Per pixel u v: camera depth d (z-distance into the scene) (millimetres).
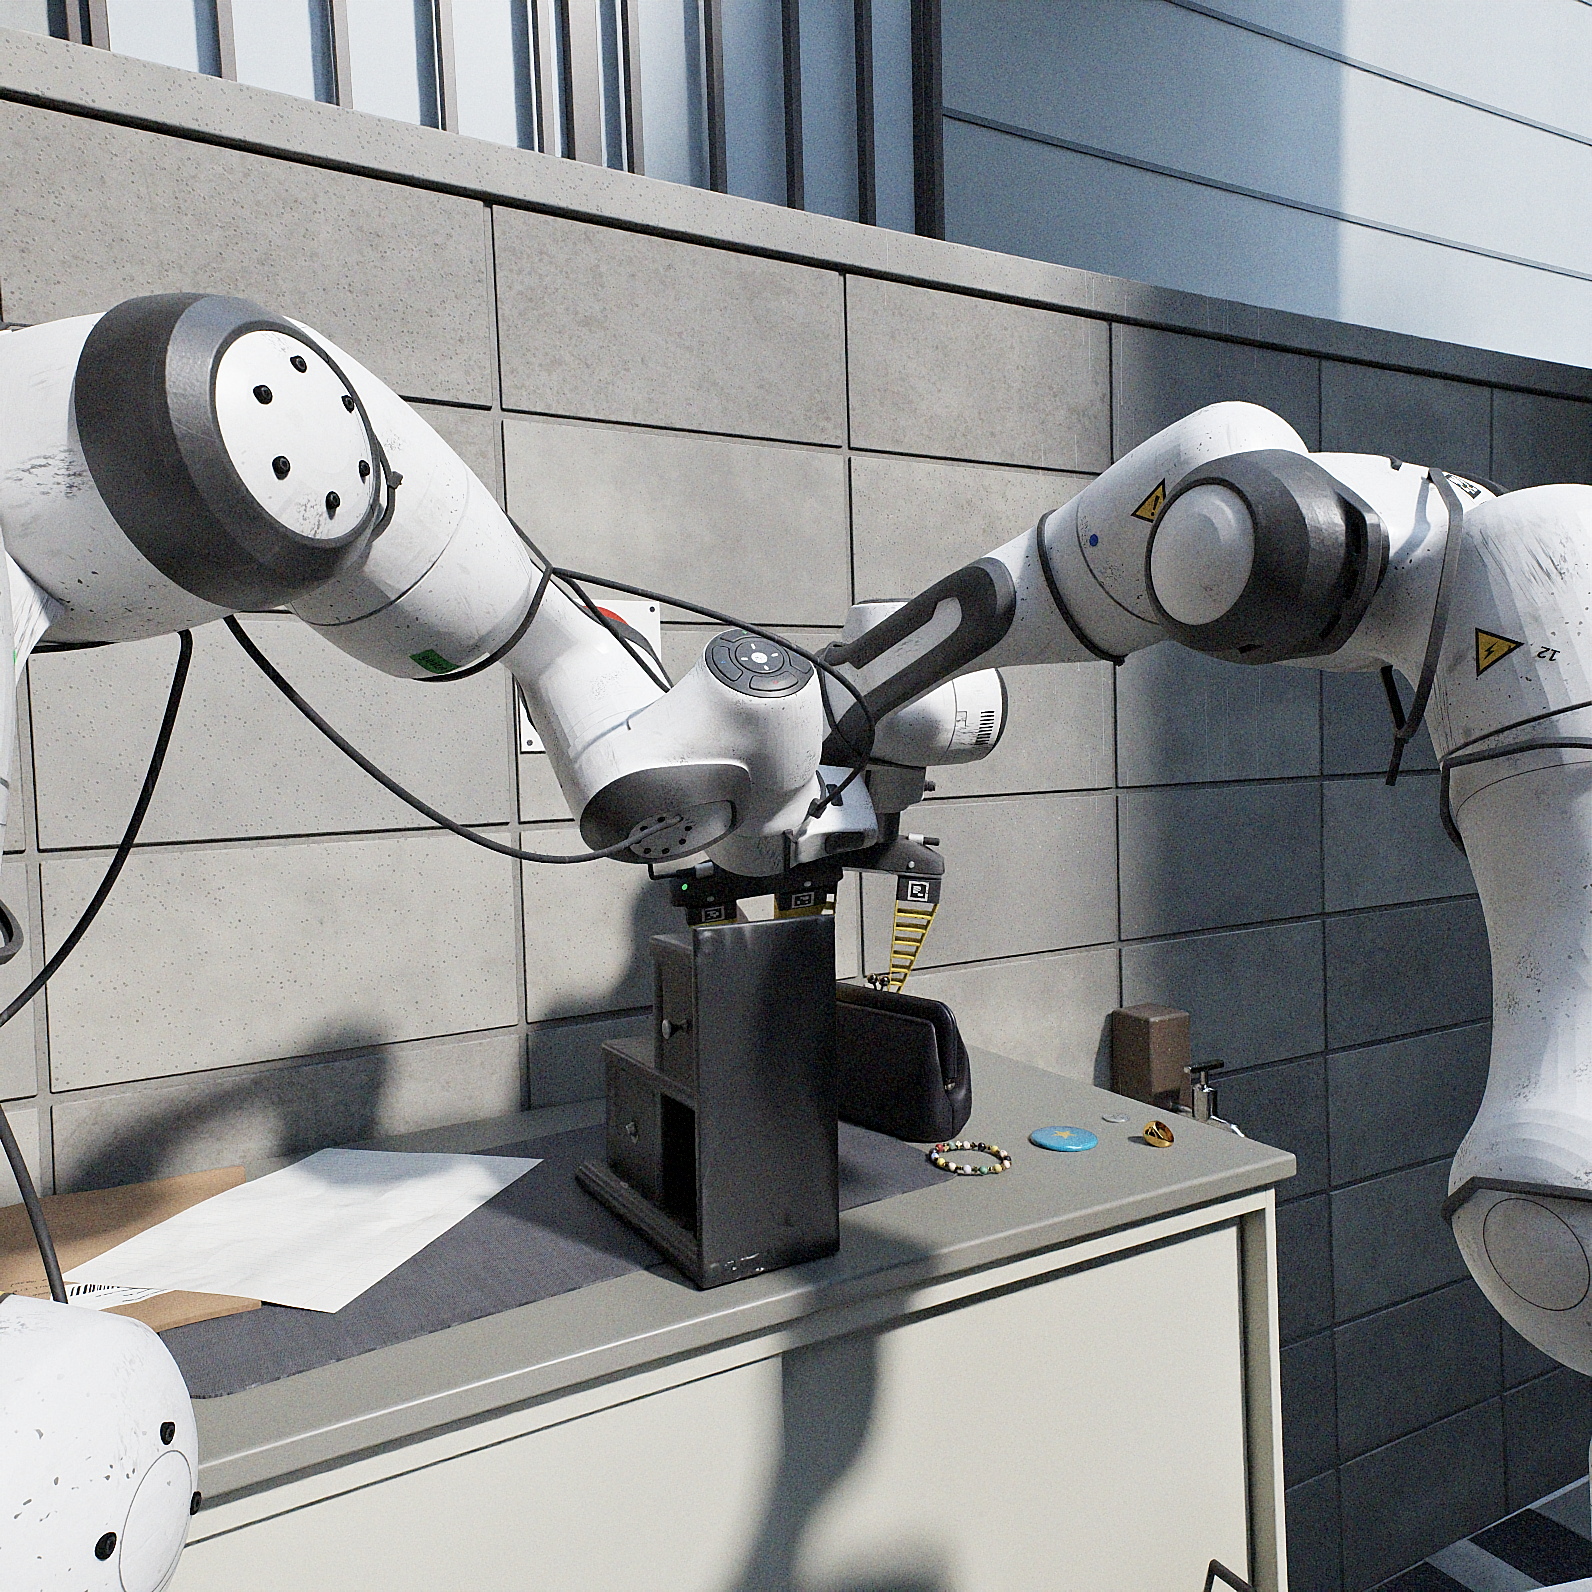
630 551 1229
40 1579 274
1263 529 560
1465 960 1911
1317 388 1717
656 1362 747
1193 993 1629
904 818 1398
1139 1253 974
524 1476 715
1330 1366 1775
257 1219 912
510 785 1179
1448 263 2640
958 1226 870
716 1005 775
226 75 1429
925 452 1401
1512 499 529
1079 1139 1032
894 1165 991
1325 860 1752
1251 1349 1030
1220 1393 1020
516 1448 712
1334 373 1734
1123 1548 970
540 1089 1197
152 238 1022
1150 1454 983
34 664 987
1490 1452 1959
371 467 438
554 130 1669
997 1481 908
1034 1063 1499
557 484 1191
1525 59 2742
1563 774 491
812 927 811
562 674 796
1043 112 2103
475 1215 915
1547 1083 456
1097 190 2166
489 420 1158
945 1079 1049
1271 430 674
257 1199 955
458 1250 852
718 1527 777
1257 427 672
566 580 650
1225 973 1657
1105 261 2180
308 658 1084
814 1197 816
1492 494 631
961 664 812
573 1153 1046
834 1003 821
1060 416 1496
